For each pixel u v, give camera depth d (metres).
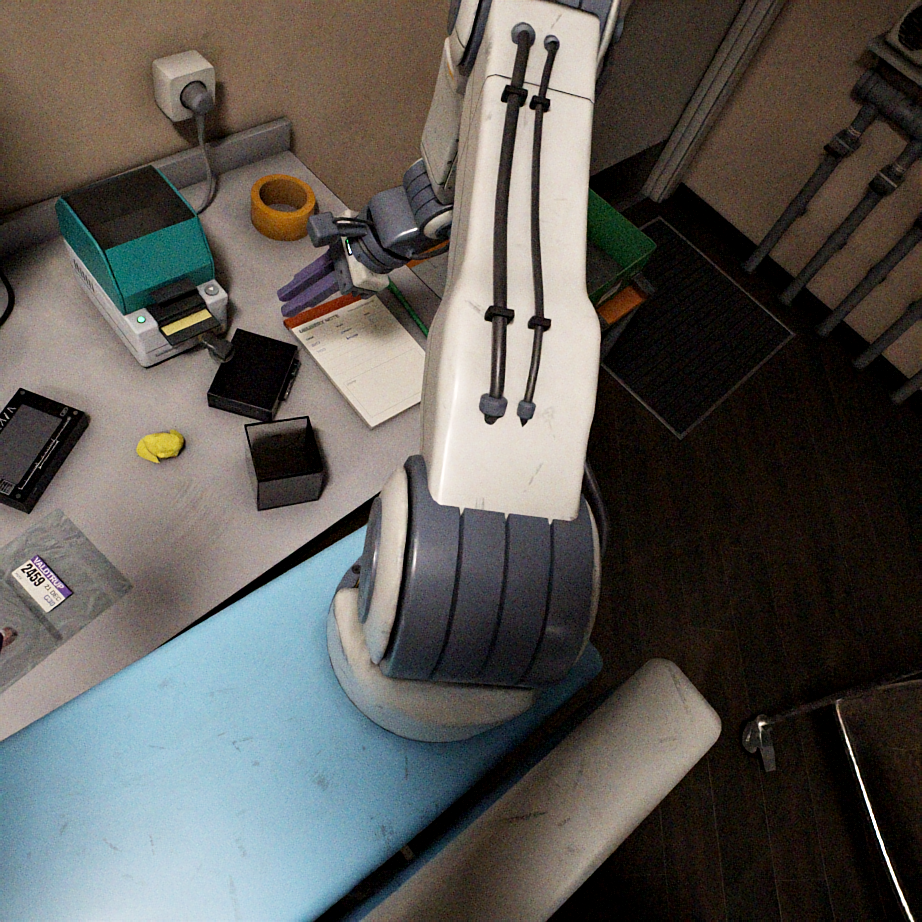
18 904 0.326
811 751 1.901
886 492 2.465
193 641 0.405
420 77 1.346
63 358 0.912
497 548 0.312
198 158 1.086
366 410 0.983
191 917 0.339
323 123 1.255
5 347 0.897
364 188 1.480
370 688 0.361
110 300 0.877
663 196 2.917
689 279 2.748
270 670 0.408
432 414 0.330
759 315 2.754
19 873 0.331
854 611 2.173
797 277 2.728
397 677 0.335
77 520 0.816
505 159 0.343
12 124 0.858
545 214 0.351
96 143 0.961
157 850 0.349
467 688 0.360
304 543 0.874
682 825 1.716
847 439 2.544
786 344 2.715
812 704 1.614
